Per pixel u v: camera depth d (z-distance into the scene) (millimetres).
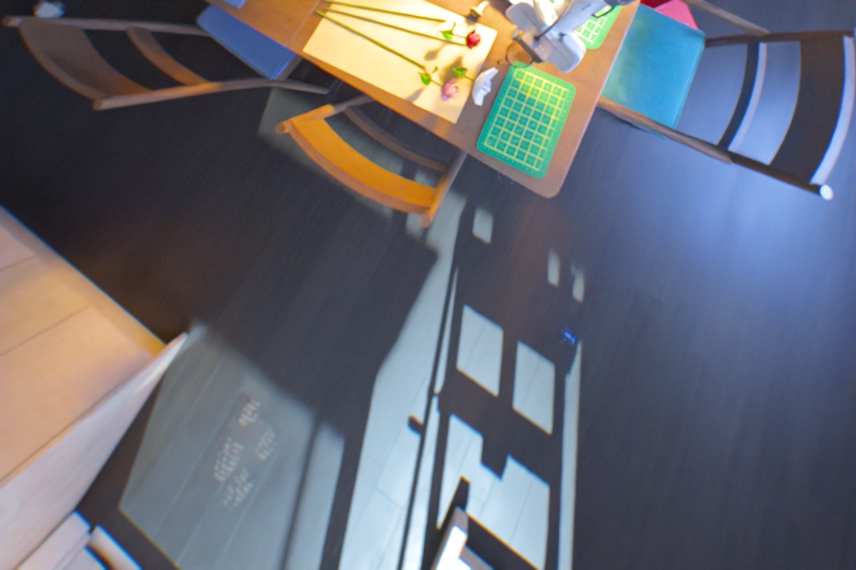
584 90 719
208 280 1241
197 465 1079
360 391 1128
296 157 1370
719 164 1322
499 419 1096
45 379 929
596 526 1013
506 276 1221
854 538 991
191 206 1322
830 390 1098
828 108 636
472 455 1070
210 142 1398
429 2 793
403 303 1203
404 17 782
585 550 997
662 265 1220
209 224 1300
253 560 1008
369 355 1158
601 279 1211
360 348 1165
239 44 1065
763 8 1523
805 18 1503
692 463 1051
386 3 794
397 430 1094
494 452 1071
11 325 995
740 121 790
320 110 722
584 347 1150
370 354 1159
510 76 729
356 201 1313
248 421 1111
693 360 1132
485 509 1030
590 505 1027
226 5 805
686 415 1088
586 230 1261
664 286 1199
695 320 1166
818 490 1025
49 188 1357
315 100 1442
